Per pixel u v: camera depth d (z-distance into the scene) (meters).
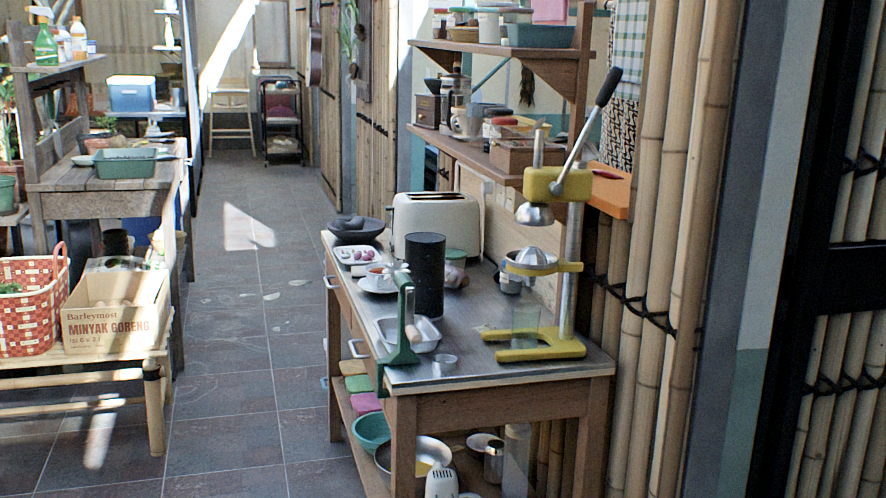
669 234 1.511
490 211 2.384
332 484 2.586
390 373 1.580
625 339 1.681
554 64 1.671
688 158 1.422
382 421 2.367
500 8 1.856
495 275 2.153
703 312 1.453
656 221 1.540
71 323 2.540
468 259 2.350
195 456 2.727
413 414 1.585
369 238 2.523
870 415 1.654
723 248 1.420
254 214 6.214
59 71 2.937
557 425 2.082
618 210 1.651
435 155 4.426
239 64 9.116
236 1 8.915
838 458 1.662
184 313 4.060
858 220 1.494
